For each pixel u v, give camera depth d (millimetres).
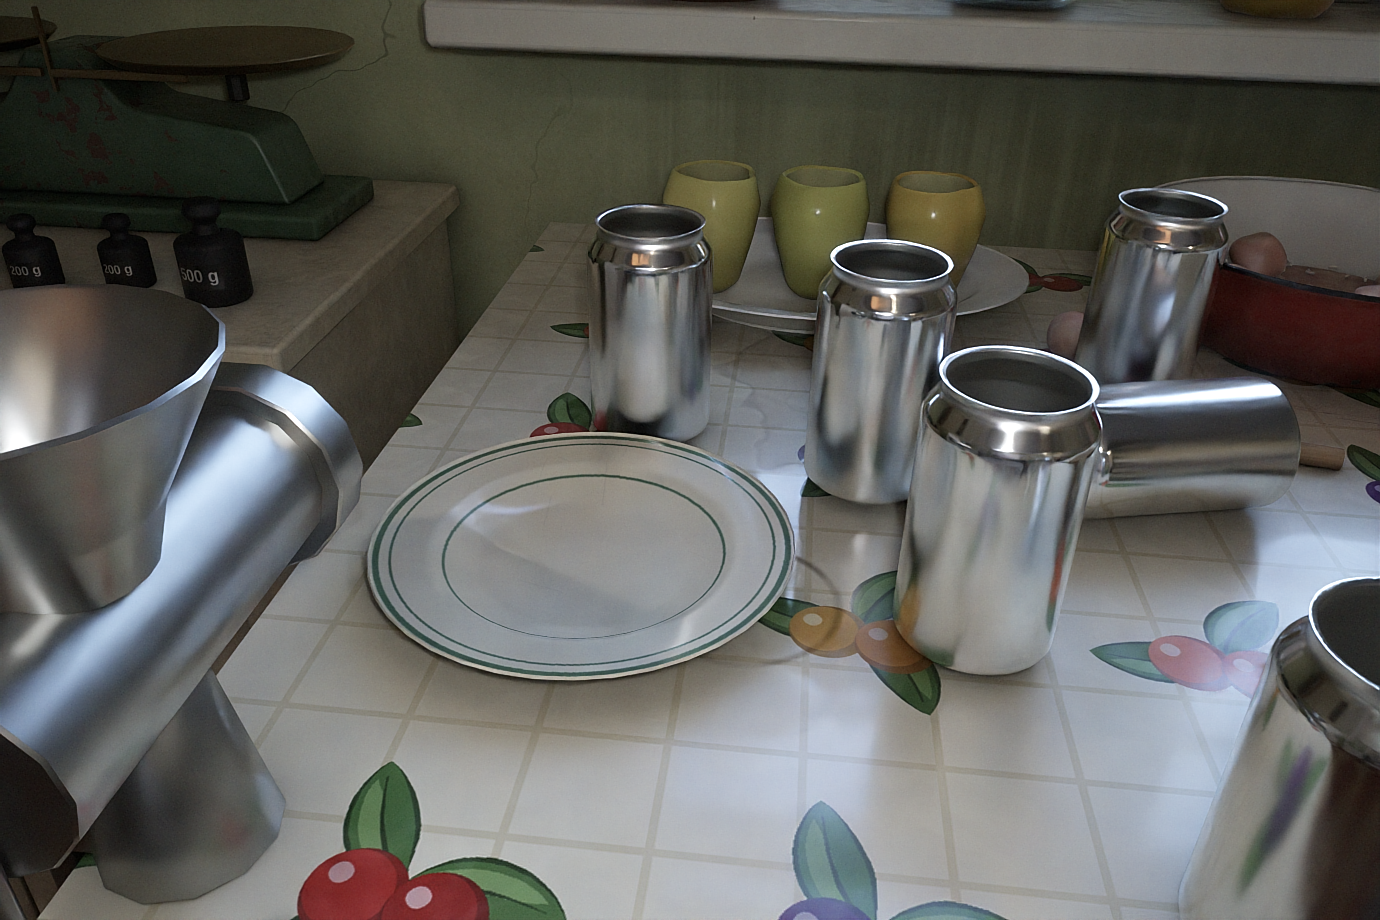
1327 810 260
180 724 313
